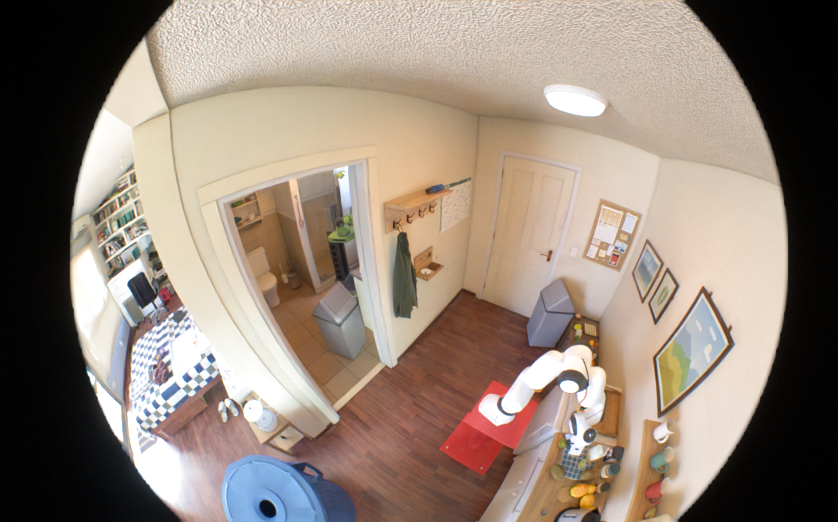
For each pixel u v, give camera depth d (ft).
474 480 3.768
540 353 7.540
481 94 3.412
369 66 1.910
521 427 3.012
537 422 4.095
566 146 5.645
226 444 3.135
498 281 9.501
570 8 0.467
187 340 4.376
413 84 2.933
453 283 9.607
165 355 3.377
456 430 5.168
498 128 6.695
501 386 3.842
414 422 5.427
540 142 6.103
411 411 5.752
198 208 1.605
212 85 0.952
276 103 1.987
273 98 1.914
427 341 8.266
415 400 6.099
